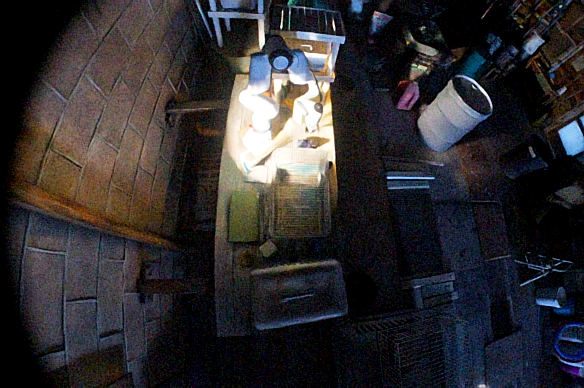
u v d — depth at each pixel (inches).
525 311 103.27
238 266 47.01
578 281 106.16
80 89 22.45
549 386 95.86
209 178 70.13
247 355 67.15
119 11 25.48
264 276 37.71
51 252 19.27
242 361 66.10
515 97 162.74
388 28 137.57
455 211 105.43
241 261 46.16
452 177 111.07
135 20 31.05
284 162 56.23
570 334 93.92
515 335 96.97
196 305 66.95
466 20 188.85
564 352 95.21
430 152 111.40
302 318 37.50
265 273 38.00
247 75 60.43
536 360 97.57
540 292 105.73
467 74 139.69
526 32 137.44
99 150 29.60
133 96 37.56
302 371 70.34
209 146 82.34
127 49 31.64
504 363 91.06
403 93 103.80
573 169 100.57
